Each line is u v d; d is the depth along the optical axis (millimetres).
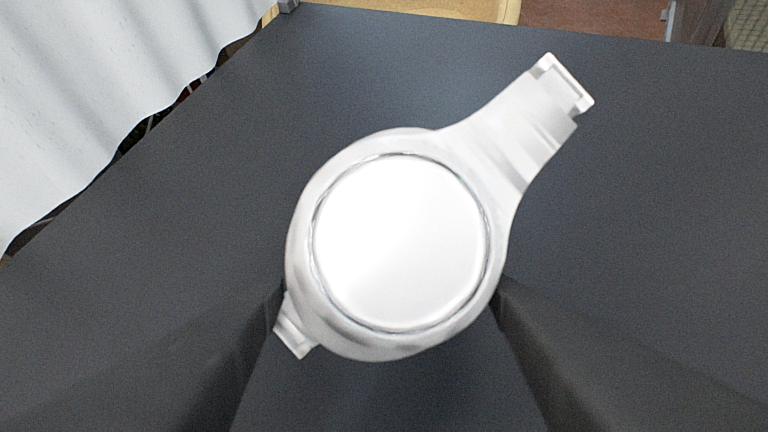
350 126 481
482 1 1091
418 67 536
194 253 395
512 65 517
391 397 297
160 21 511
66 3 424
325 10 656
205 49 571
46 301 380
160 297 369
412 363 310
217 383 97
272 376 316
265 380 315
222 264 383
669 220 360
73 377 333
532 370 111
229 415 104
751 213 355
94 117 471
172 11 515
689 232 351
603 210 373
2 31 372
